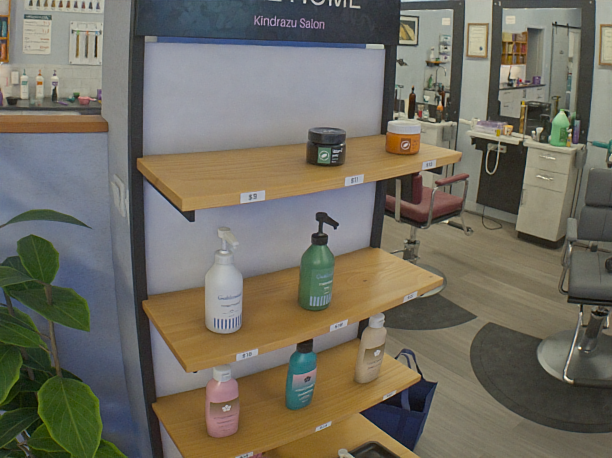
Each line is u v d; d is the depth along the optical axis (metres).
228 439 0.721
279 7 0.937
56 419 0.684
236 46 0.924
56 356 0.846
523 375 1.736
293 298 0.863
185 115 0.874
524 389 1.622
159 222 0.850
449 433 1.436
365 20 1.049
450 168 4.567
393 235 3.830
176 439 0.706
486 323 2.316
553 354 1.826
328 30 0.998
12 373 0.749
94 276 1.199
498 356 1.949
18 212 1.096
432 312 2.513
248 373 0.957
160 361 0.847
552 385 1.593
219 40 0.934
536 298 2.505
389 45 1.110
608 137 3.172
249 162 0.832
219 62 0.906
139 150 0.812
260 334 0.729
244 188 0.682
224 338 0.710
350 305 0.833
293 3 0.953
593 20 3.336
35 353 0.932
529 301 2.484
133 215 0.806
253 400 0.858
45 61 4.635
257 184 0.705
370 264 1.018
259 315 0.794
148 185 0.839
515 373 1.768
